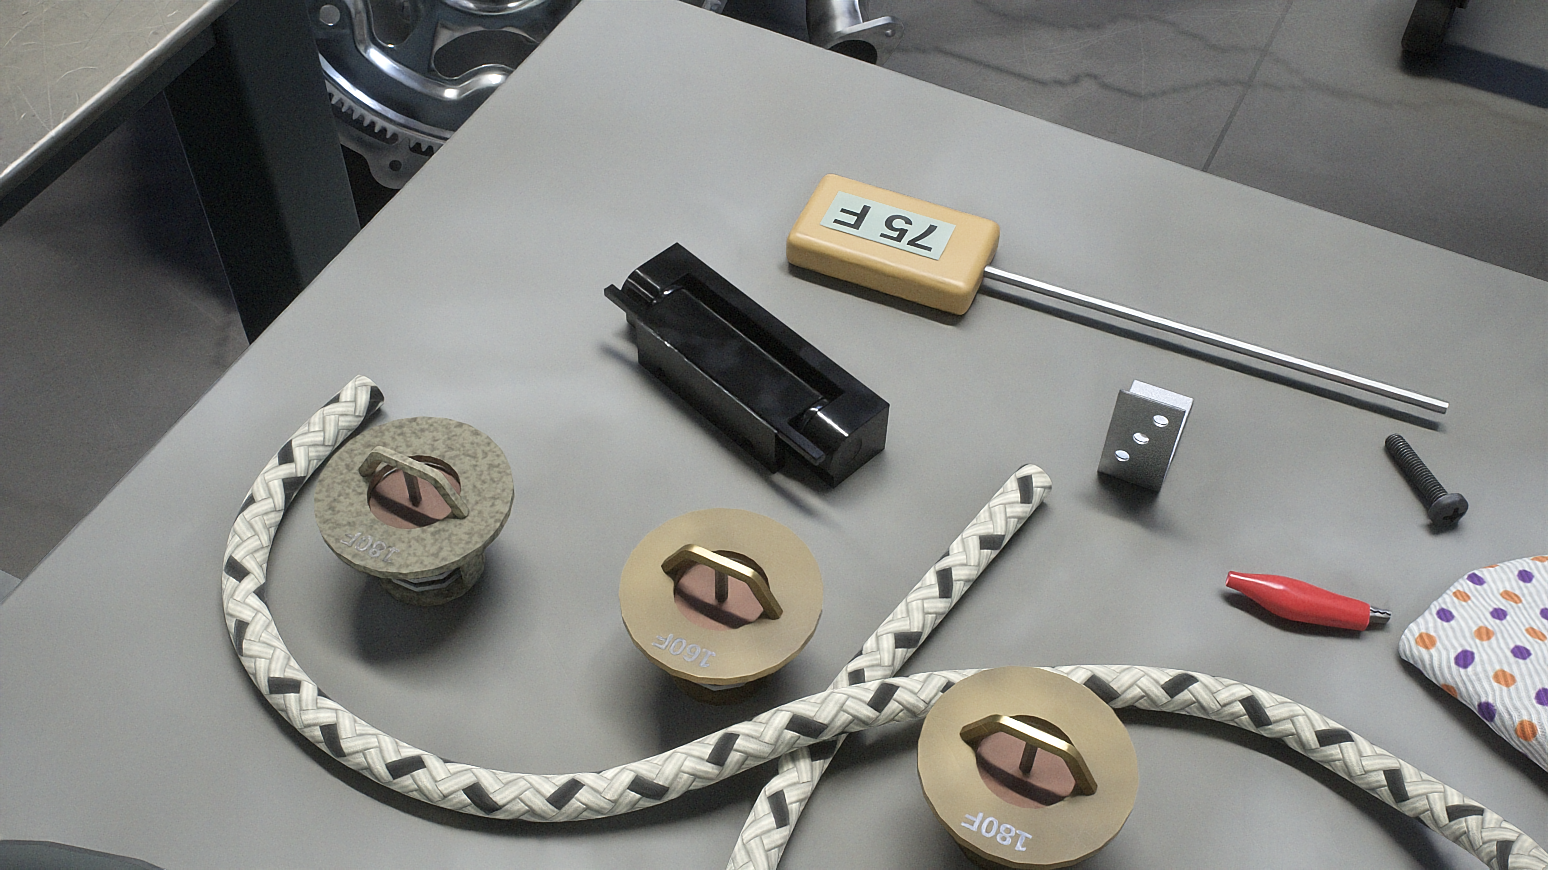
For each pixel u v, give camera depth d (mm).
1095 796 401
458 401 519
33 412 1676
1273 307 552
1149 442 484
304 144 744
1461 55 2087
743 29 641
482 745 443
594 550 484
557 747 443
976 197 583
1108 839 394
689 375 508
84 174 1899
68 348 1731
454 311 543
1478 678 448
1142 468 493
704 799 434
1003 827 395
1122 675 447
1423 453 513
